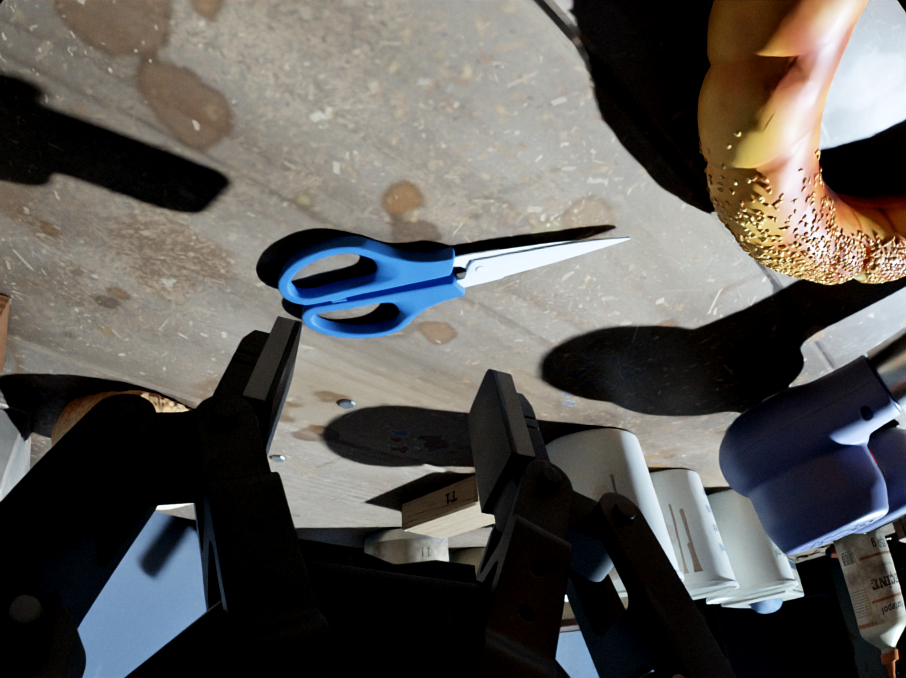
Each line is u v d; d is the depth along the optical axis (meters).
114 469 0.076
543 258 0.186
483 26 0.122
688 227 0.182
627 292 0.212
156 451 0.088
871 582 0.659
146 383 0.259
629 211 0.175
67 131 0.135
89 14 0.109
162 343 0.227
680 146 0.153
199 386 0.261
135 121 0.136
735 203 0.137
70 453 0.075
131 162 0.147
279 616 0.062
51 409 0.277
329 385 0.266
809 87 0.101
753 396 0.293
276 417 0.121
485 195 0.167
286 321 0.129
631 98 0.141
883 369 0.211
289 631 0.059
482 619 0.076
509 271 0.191
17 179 0.146
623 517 0.108
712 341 0.246
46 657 0.056
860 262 0.154
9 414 0.251
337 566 0.078
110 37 0.115
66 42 0.114
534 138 0.150
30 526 0.063
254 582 0.065
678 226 0.182
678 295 0.215
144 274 0.189
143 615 0.432
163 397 0.262
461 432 0.322
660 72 0.133
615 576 0.266
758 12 0.095
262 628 0.060
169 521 0.488
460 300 0.212
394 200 0.166
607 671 0.098
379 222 0.174
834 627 1.937
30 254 0.174
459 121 0.144
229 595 0.062
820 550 0.875
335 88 0.134
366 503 0.438
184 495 0.095
